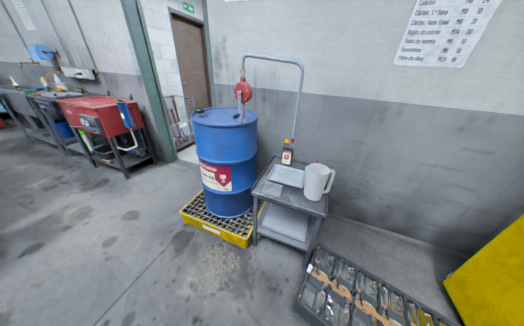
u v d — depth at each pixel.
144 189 2.085
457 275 1.166
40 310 1.045
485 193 1.283
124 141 2.835
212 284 1.223
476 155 1.201
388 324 0.973
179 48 3.235
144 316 1.049
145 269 1.286
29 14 2.292
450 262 1.477
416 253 1.534
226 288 1.206
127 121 1.995
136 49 1.886
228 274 1.288
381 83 1.218
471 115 1.118
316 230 1.131
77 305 1.077
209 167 1.312
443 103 1.143
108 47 2.031
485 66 1.001
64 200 1.851
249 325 1.040
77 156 2.682
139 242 1.474
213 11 1.418
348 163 1.574
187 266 1.322
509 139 1.102
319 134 1.553
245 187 1.476
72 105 1.876
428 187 1.412
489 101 1.059
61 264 1.282
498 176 1.208
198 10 3.295
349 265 1.260
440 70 1.078
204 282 1.231
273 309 1.116
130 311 1.066
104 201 1.872
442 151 1.265
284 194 1.168
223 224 1.510
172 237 1.534
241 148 1.259
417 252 1.544
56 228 1.546
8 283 1.158
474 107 1.096
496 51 0.961
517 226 0.907
